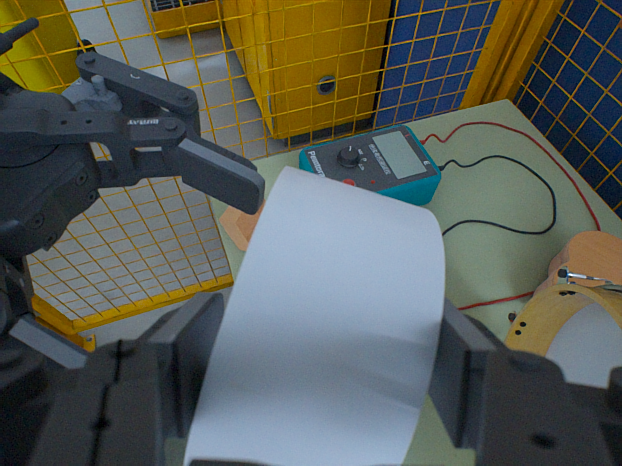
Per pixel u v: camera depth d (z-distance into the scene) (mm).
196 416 89
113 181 174
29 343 114
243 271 90
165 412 77
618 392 61
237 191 163
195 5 2104
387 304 91
